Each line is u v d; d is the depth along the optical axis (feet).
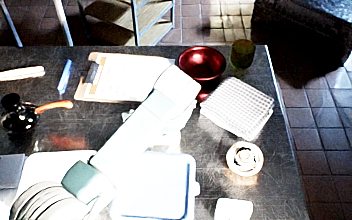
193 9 9.728
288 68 8.229
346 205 6.114
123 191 2.794
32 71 4.059
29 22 9.503
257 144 3.418
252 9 9.684
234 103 3.456
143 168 2.920
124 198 2.756
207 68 4.072
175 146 3.280
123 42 8.587
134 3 7.186
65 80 4.005
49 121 3.642
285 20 8.548
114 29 8.907
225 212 2.792
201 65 4.106
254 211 2.997
